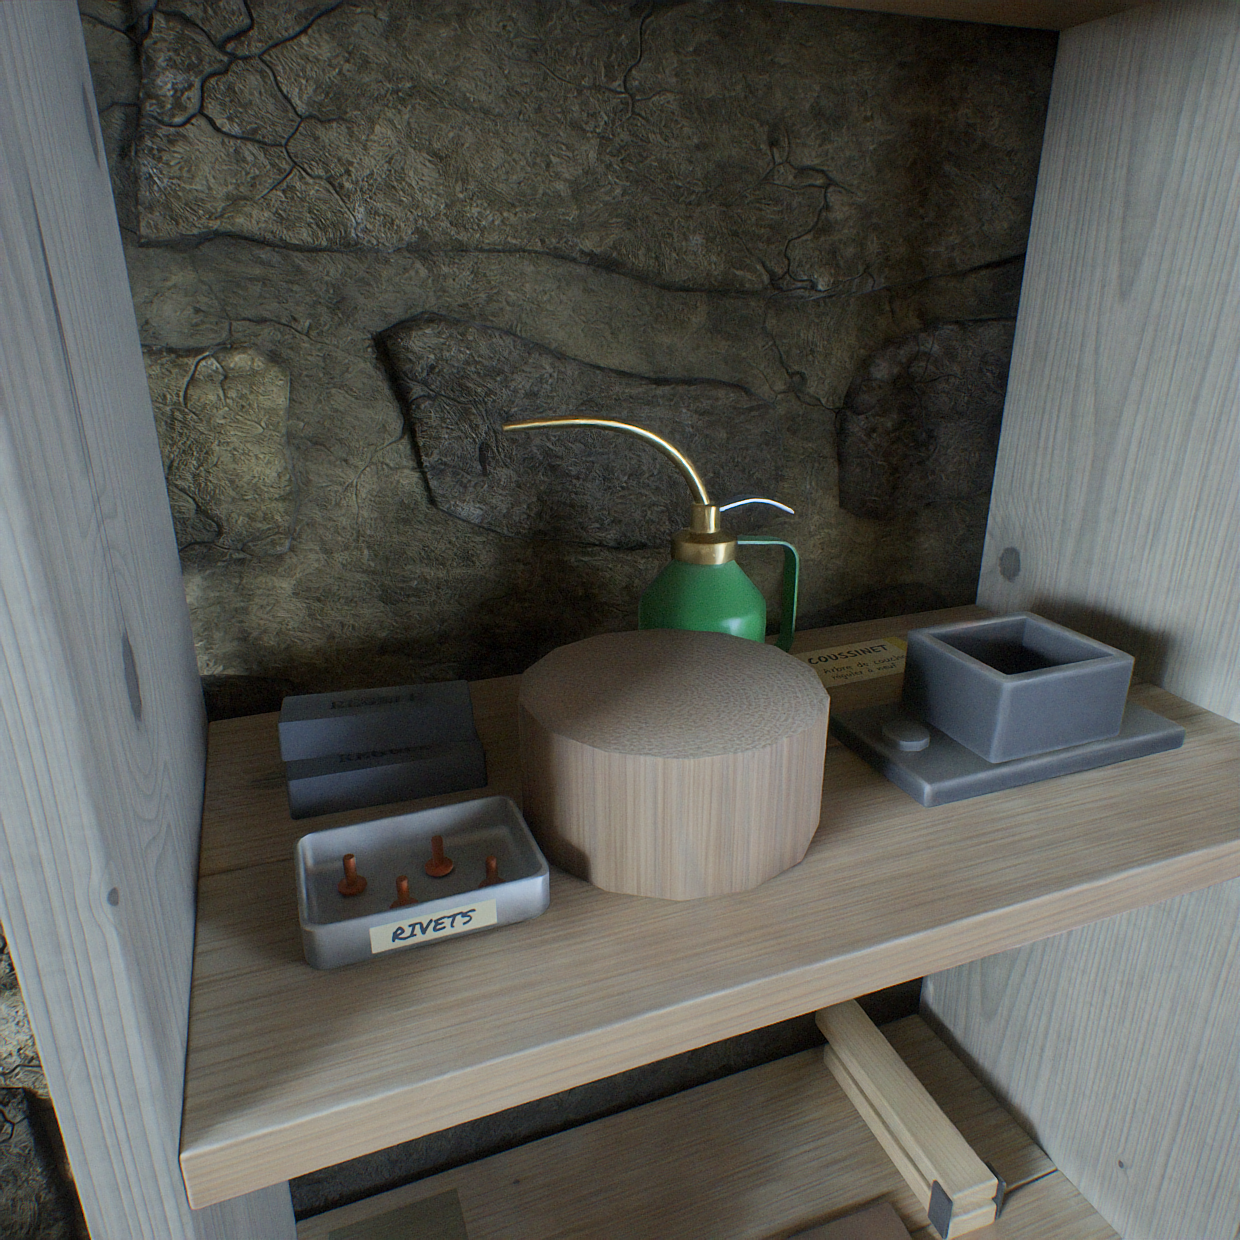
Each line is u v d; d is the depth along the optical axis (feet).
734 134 1.880
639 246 1.901
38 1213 2.103
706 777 1.251
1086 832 1.481
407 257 1.793
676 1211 2.366
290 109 1.604
